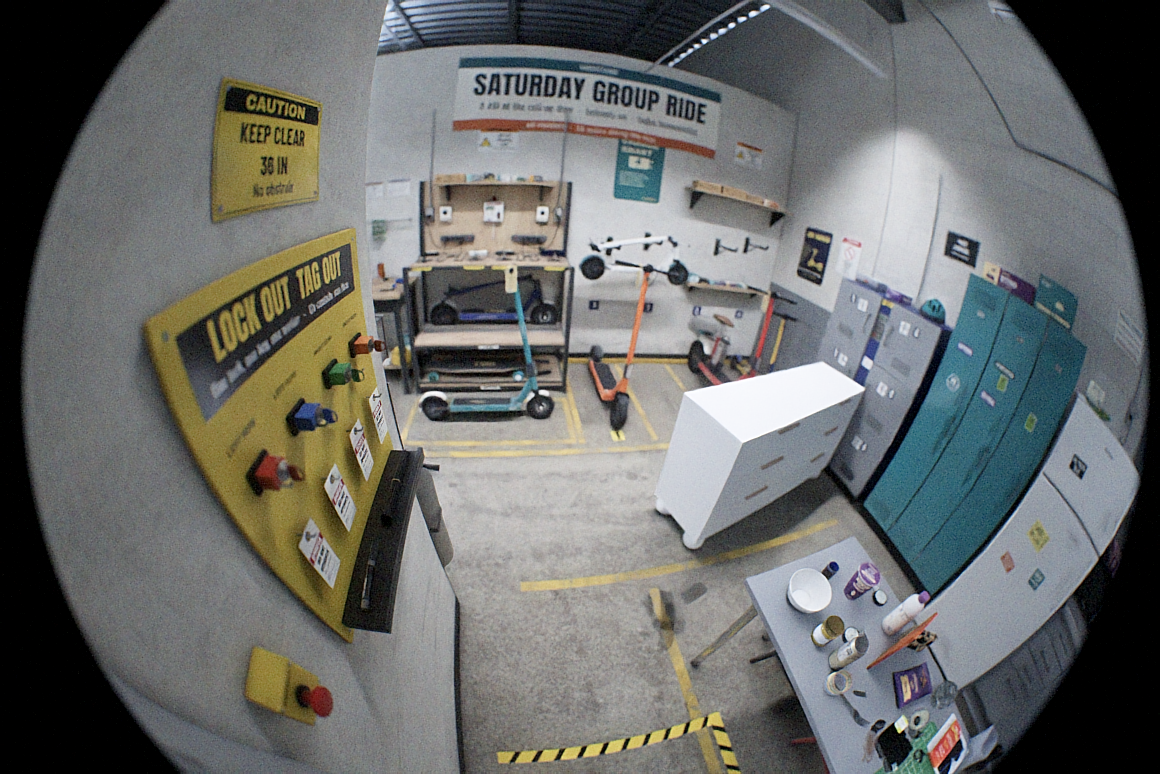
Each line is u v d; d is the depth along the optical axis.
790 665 0.595
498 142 2.461
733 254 3.329
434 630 0.896
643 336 3.639
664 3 2.851
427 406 2.504
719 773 0.675
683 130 2.617
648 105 2.460
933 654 0.831
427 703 0.630
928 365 1.420
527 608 1.396
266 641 0.201
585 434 2.606
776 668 1.093
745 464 1.447
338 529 0.446
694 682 1.089
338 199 0.447
